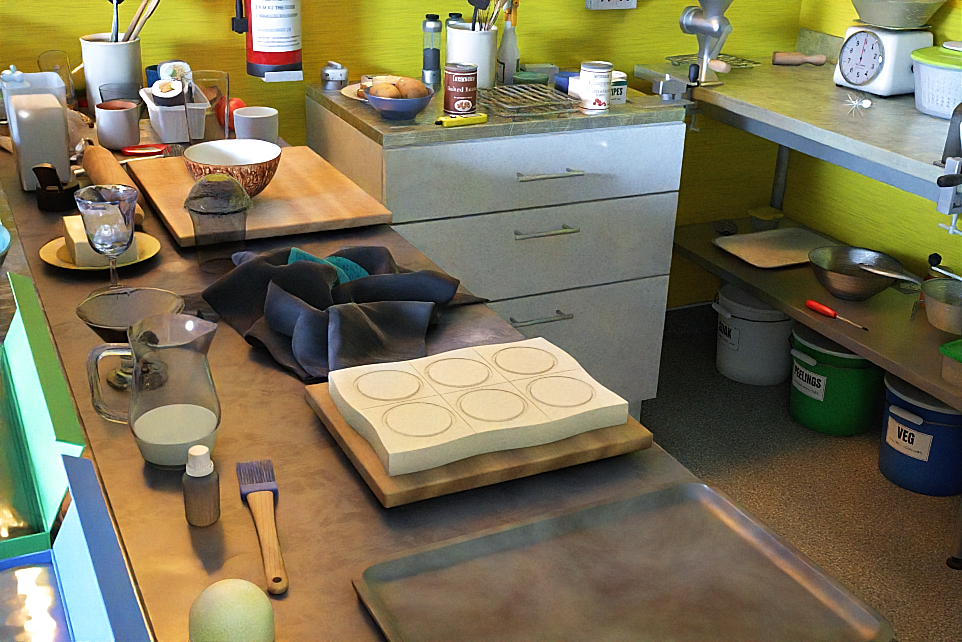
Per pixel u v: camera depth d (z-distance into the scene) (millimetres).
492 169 2537
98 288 1561
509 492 1117
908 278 2814
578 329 2815
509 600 956
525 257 2665
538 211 2633
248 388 1302
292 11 2612
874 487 2875
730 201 3598
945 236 3064
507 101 2546
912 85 2926
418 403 1169
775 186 3562
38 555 733
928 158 2367
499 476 1106
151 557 999
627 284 2830
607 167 2672
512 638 911
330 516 1068
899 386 2831
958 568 2557
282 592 956
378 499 1098
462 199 2532
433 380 1219
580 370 1251
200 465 1020
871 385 3059
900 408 2793
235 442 1189
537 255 2678
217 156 1868
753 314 3288
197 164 1748
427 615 934
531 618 935
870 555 2600
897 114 2743
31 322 905
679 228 3461
